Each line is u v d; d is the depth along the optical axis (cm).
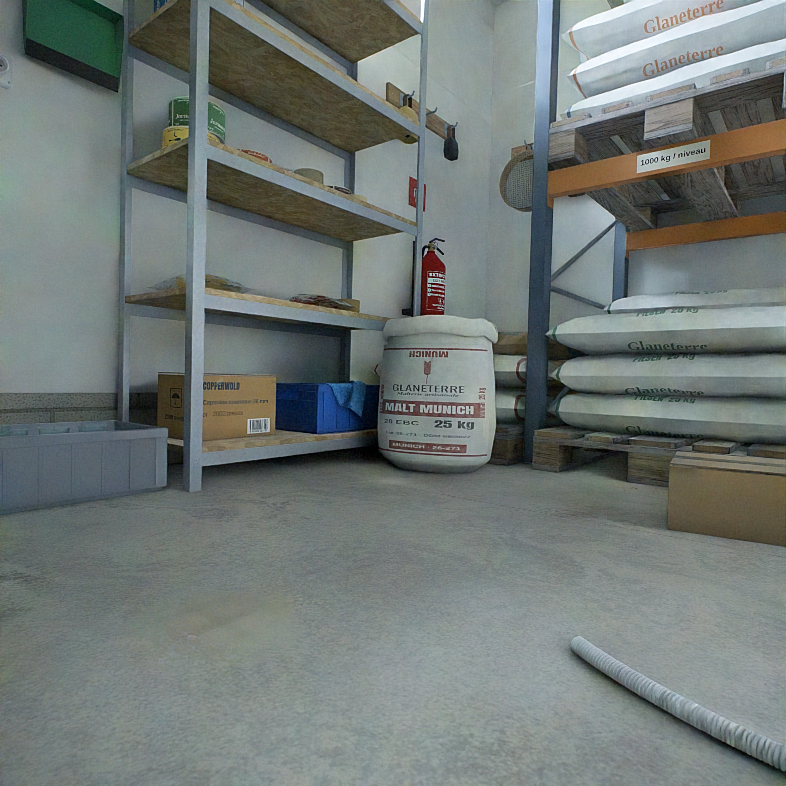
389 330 188.5
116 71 162.3
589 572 91.7
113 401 170.1
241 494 143.9
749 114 183.4
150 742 46.8
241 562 92.0
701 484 116.7
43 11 147.8
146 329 177.3
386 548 101.7
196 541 102.8
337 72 181.8
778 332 159.7
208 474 171.0
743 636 69.7
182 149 149.2
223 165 159.9
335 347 245.6
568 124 193.3
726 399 175.0
